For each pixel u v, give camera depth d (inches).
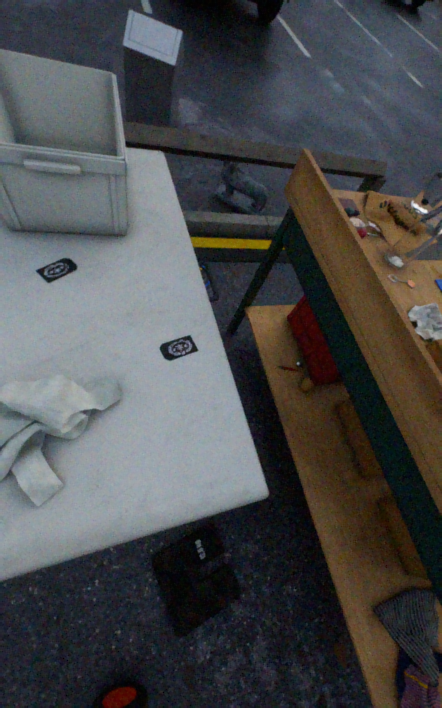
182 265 31.88
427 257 37.12
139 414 23.48
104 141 36.15
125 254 30.66
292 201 36.32
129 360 25.38
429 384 22.33
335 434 48.53
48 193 25.97
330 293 33.48
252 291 52.52
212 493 22.10
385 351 25.76
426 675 33.94
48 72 29.63
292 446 45.74
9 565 17.56
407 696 33.99
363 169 77.57
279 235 41.93
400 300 31.90
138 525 20.05
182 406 24.64
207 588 42.55
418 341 23.05
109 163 24.52
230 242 76.52
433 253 37.91
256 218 80.40
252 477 23.36
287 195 37.19
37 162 23.04
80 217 28.67
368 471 44.69
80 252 29.38
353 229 28.12
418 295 33.10
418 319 30.56
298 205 35.27
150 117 90.10
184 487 21.83
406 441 24.71
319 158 72.83
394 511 41.99
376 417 29.08
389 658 36.10
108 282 28.55
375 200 38.59
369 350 27.45
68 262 28.43
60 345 24.51
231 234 79.48
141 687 35.46
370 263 26.33
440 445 22.02
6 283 25.90
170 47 77.50
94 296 27.45
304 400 50.09
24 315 24.95
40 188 25.45
